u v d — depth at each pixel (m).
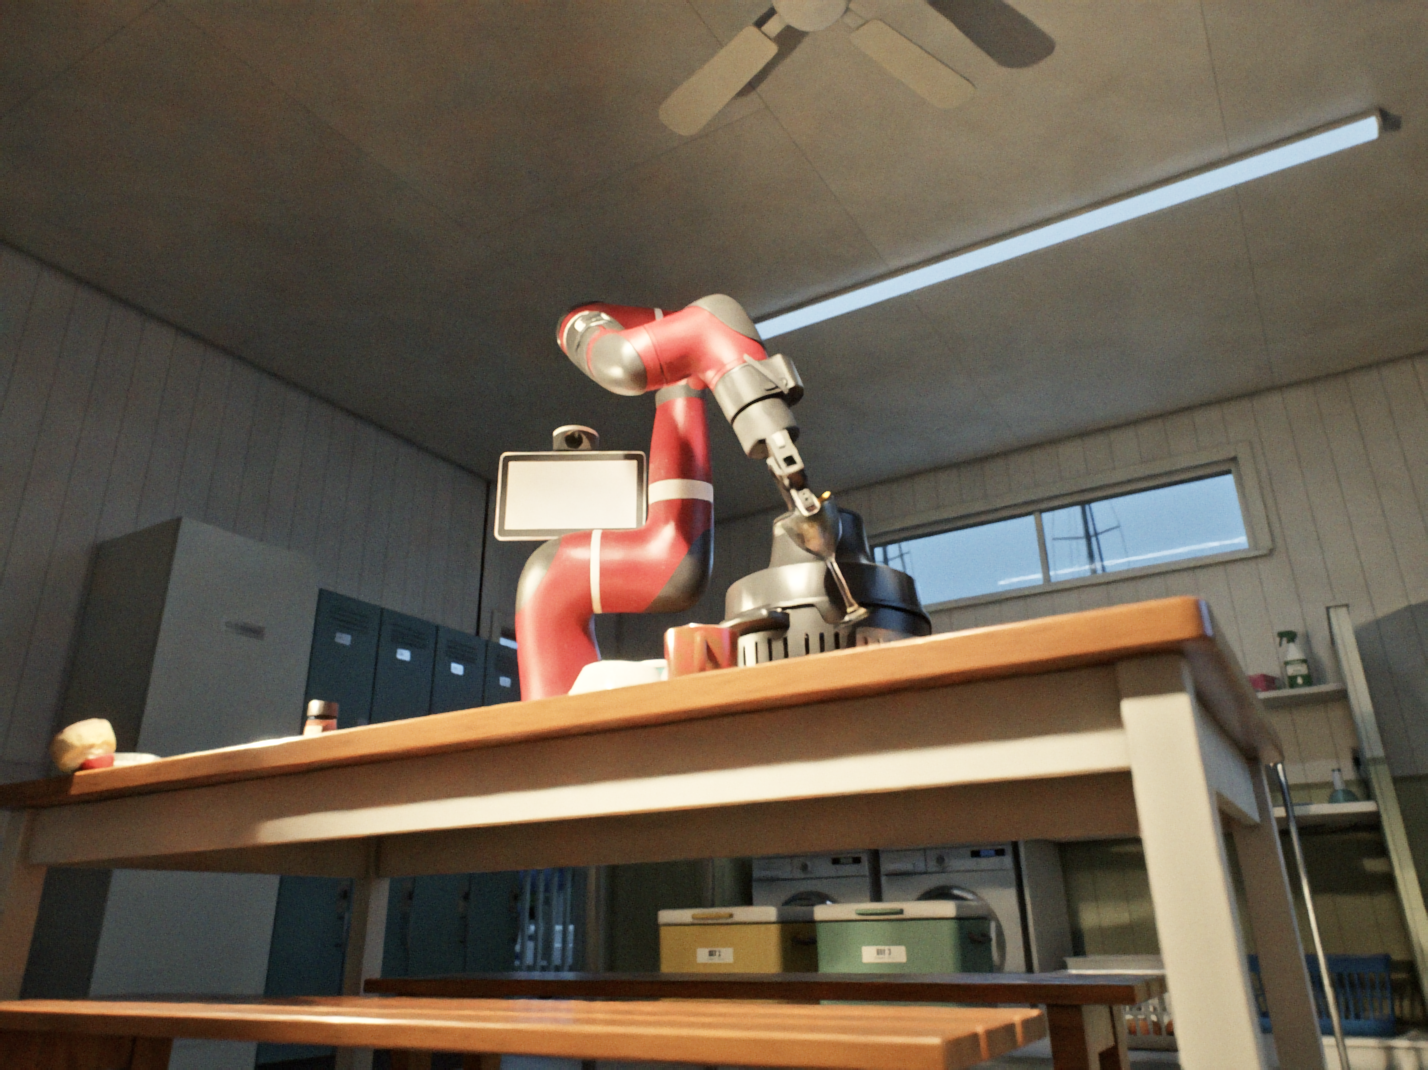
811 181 3.516
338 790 1.204
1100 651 0.771
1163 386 4.918
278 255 3.839
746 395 1.290
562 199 3.577
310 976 3.690
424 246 3.806
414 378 4.707
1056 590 5.182
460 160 3.387
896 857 4.555
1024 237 3.764
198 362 4.333
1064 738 0.801
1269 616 4.657
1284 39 2.987
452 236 3.755
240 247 3.790
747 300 4.175
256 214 3.619
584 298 4.139
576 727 1.009
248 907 3.488
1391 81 3.146
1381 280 4.132
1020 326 4.398
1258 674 4.402
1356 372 4.794
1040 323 4.379
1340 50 3.029
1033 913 4.203
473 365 4.609
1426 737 4.215
